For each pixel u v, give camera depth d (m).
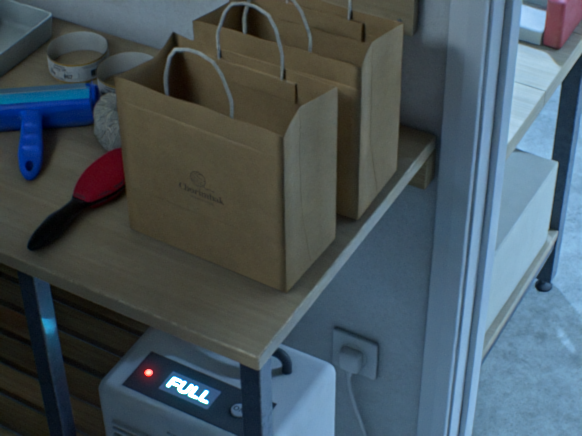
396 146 1.817
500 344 2.768
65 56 2.075
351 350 2.257
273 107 1.659
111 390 1.978
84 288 1.677
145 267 1.701
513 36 1.820
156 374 1.995
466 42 1.778
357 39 1.735
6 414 2.333
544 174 2.581
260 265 1.658
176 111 1.579
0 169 1.857
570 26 2.275
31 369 2.418
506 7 1.782
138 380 1.986
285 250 1.616
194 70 1.696
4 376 2.404
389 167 1.820
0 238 1.745
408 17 1.797
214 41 1.706
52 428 1.981
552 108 3.408
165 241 1.732
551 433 2.580
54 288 2.583
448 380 2.192
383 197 1.806
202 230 1.679
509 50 1.823
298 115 1.554
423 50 1.840
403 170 1.850
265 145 1.532
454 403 2.241
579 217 3.078
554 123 3.359
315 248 1.699
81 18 2.143
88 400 2.374
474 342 2.190
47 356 1.867
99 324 2.508
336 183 1.681
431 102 1.886
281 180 1.550
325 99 1.581
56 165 1.863
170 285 1.676
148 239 1.742
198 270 1.697
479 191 1.955
